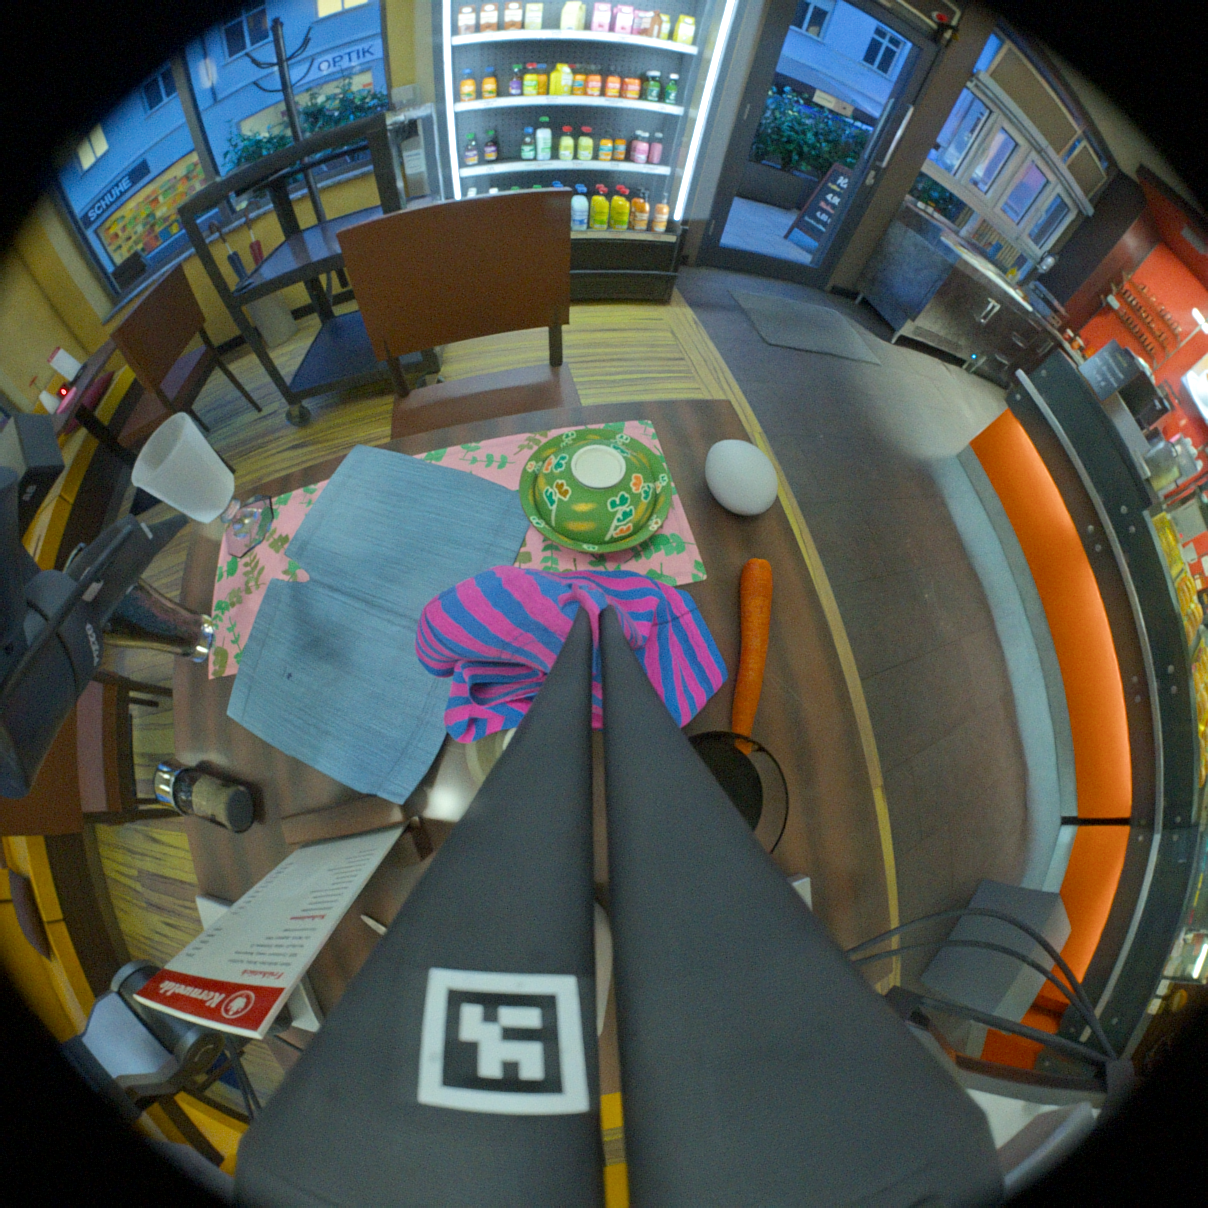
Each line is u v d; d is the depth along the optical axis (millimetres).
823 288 2026
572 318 1519
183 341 612
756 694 294
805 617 342
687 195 1057
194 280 791
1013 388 2253
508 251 507
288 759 248
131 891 483
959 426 1756
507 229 467
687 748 55
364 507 322
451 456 351
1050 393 871
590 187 1215
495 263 522
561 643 124
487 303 594
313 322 1425
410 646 290
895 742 1079
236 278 967
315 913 121
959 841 982
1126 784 666
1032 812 1038
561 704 64
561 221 479
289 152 267
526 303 621
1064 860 878
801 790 292
